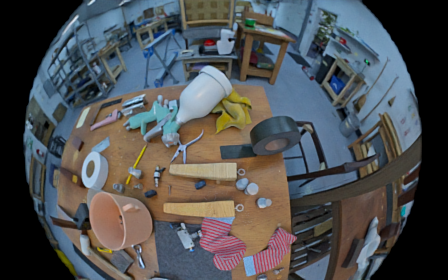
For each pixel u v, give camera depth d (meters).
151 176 0.369
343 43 1.046
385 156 0.715
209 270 0.236
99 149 0.397
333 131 1.459
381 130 0.623
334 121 1.564
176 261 0.243
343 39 0.971
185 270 0.229
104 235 0.159
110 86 1.704
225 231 0.298
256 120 0.488
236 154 0.416
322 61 1.698
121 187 0.320
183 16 0.995
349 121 1.224
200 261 0.251
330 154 1.273
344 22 0.684
